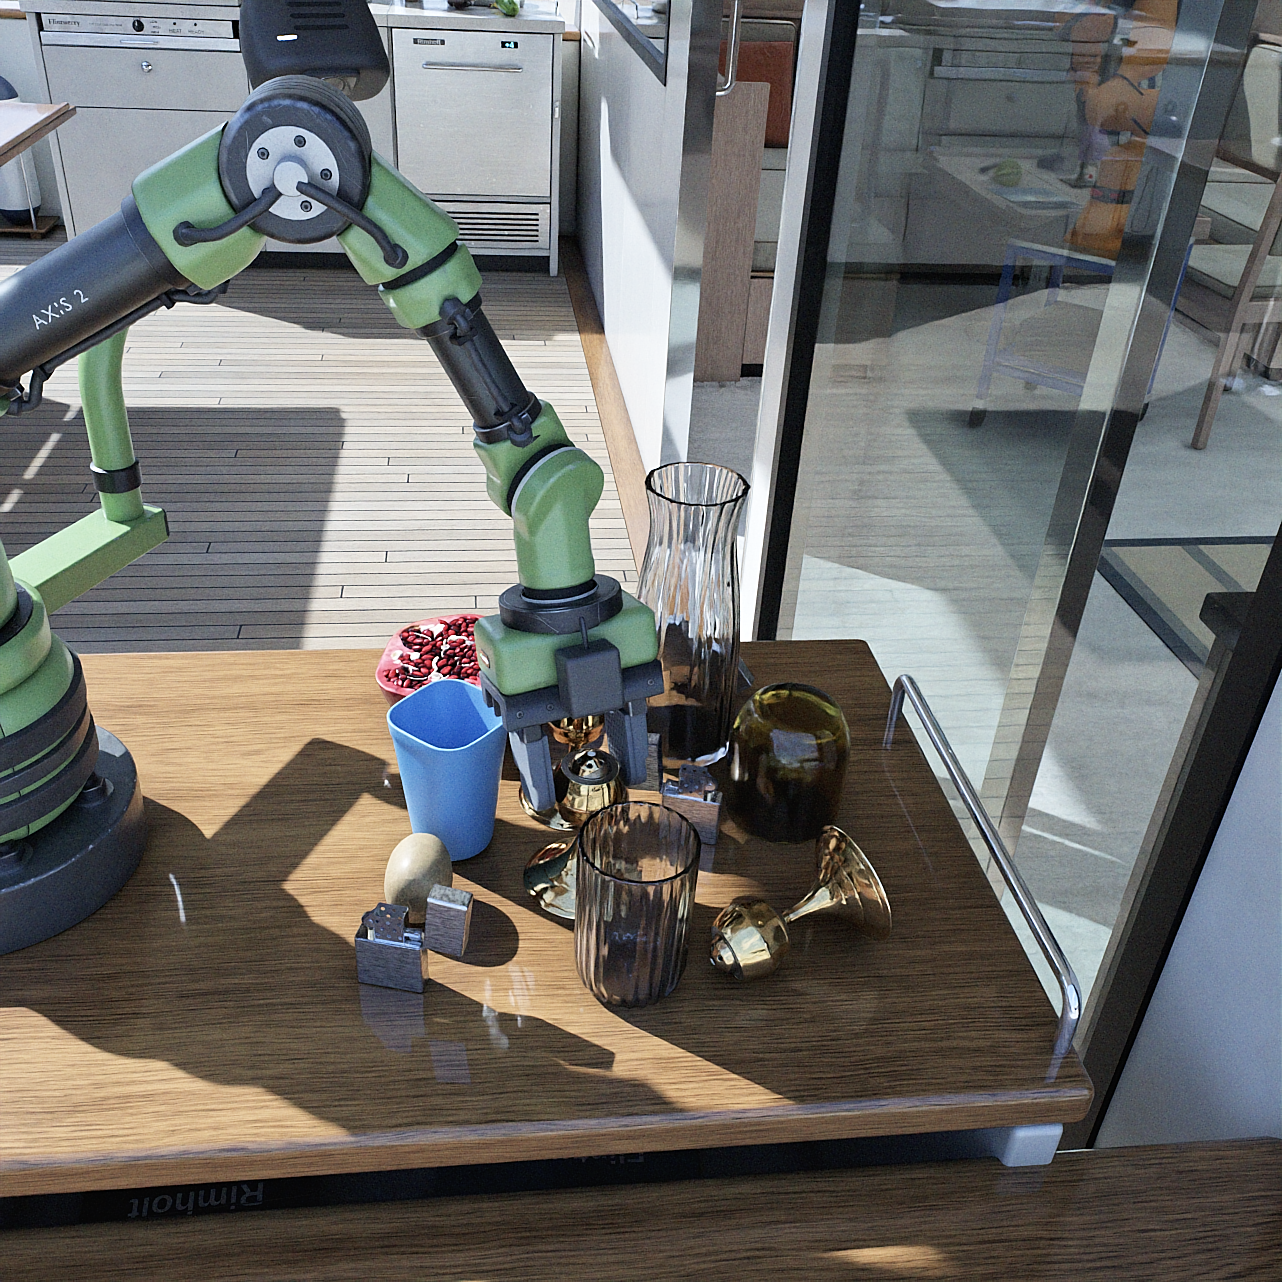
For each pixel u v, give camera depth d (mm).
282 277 4650
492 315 4395
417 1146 619
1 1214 967
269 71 774
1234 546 3126
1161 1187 680
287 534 2944
